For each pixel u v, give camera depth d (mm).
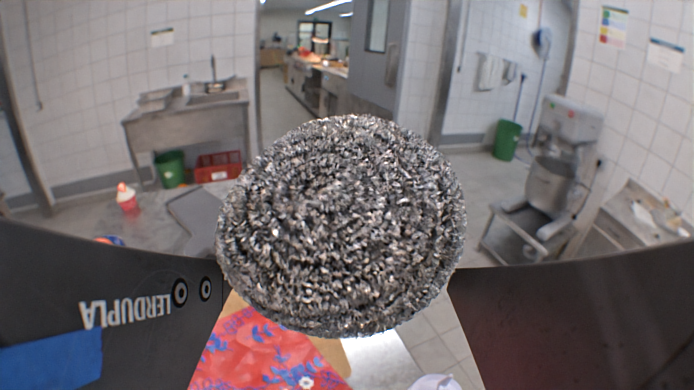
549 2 2863
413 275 73
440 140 3364
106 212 599
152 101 1515
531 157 3917
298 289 64
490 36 2845
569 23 3250
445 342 1277
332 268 63
